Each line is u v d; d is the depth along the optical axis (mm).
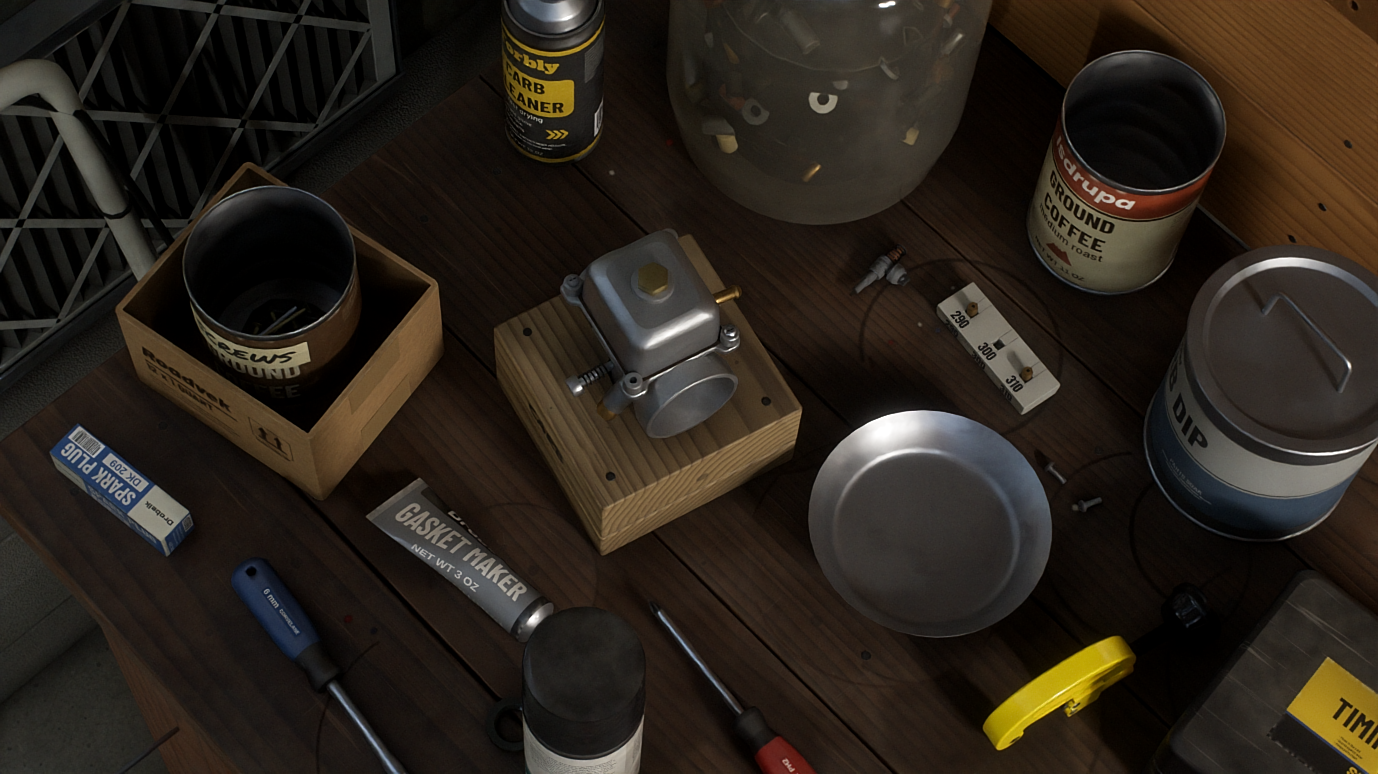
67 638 2532
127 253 2072
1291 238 1661
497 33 2413
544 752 1365
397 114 2371
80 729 2519
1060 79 1753
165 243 2082
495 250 1688
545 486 1617
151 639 1563
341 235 1550
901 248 1690
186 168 2204
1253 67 1574
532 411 1585
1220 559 1611
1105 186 1575
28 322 2179
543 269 1683
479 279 1679
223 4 2052
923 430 1614
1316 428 1498
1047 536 1576
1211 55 1600
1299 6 1501
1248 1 1535
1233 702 1481
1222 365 1514
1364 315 1532
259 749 1536
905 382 1657
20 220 2057
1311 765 1465
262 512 1602
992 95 1754
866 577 1586
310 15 2187
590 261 1687
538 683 1308
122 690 2538
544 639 1319
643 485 1536
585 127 1688
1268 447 1495
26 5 1905
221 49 2123
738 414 1559
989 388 1657
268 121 2238
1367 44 1475
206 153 2212
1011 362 1651
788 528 1610
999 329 1661
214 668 1557
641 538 1604
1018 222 1712
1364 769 1465
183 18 2041
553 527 1605
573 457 1543
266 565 1559
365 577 1586
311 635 1544
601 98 1686
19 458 1612
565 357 1571
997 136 1740
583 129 1688
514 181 1711
